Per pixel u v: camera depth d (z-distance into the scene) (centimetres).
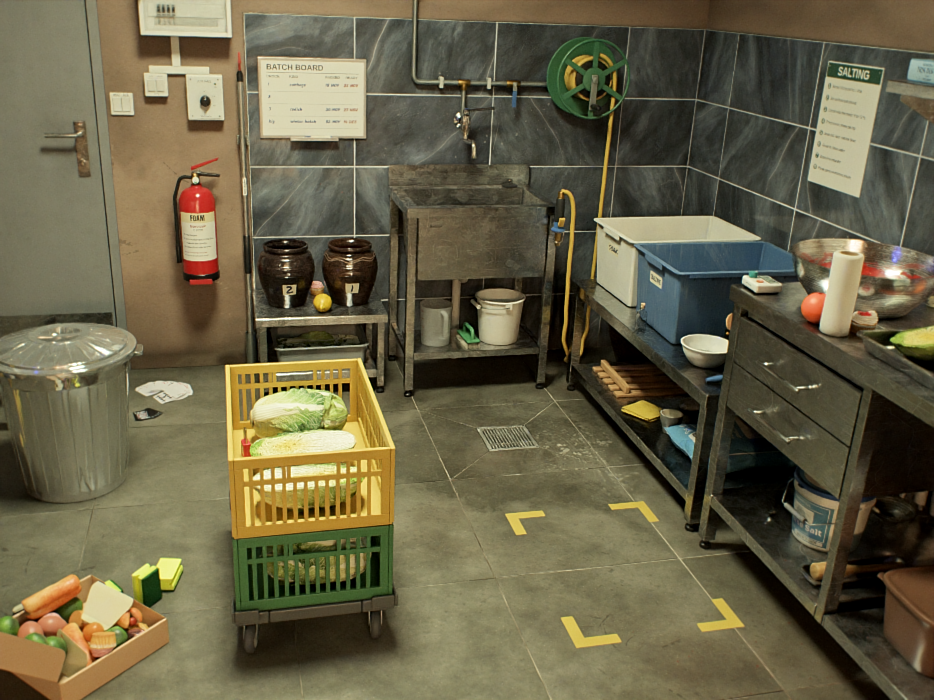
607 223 386.0
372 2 380.5
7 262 384.2
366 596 242.3
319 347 389.2
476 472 337.4
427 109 400.5
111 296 399.1
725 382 276.6
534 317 448.5
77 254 389.5
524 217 379.3
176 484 320.6
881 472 227.5
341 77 386.4
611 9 404.4
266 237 404.4
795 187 355.7
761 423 258.8
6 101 362.5
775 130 366.9
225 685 230.3
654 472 342.8
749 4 382.5
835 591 233.2
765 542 264.5
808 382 236.6
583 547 294.4
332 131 393.4
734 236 379.9
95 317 400.6
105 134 374.5
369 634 250.7
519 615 261.0
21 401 290.0
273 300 386.4
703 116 421.8
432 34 389.7
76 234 386.5
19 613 241.2
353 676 235.2
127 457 320.7
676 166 437.3
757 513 279.3
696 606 268.2
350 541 242.7
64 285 392.9
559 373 428.5
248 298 407.3
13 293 389.2
